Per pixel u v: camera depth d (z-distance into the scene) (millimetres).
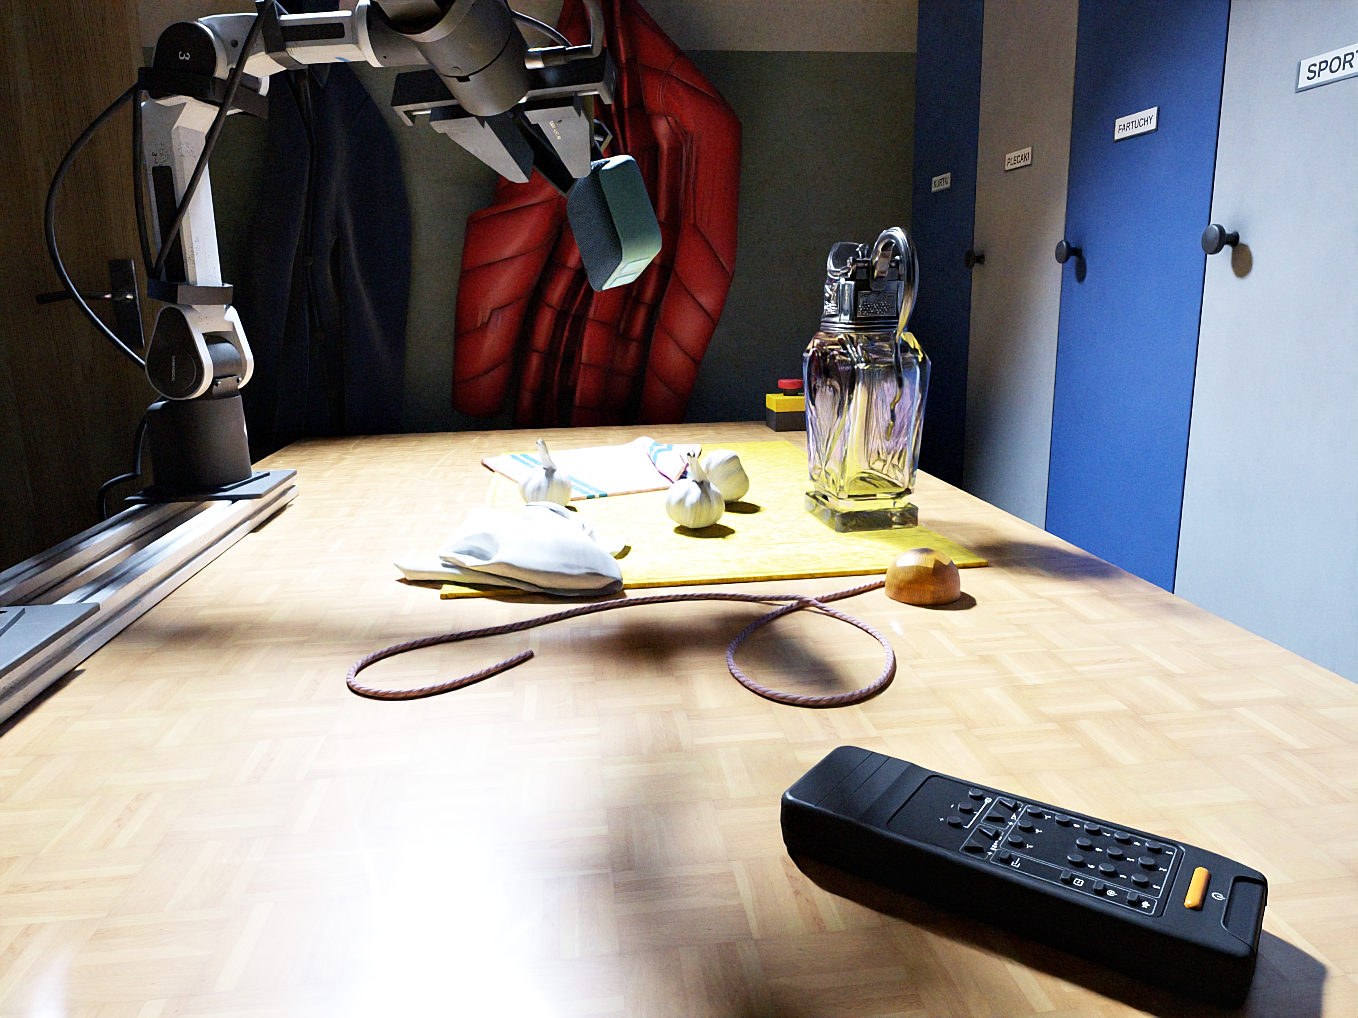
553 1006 301
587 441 1449
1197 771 438
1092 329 1205
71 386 1630
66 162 884
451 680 546
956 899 338
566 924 340
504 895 357
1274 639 908
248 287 1679
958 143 1592
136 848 392
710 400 1947
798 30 1812
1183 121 1009
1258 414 917
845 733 483
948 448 1692
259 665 586
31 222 1569
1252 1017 290
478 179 1804
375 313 1753
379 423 1702
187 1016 299
